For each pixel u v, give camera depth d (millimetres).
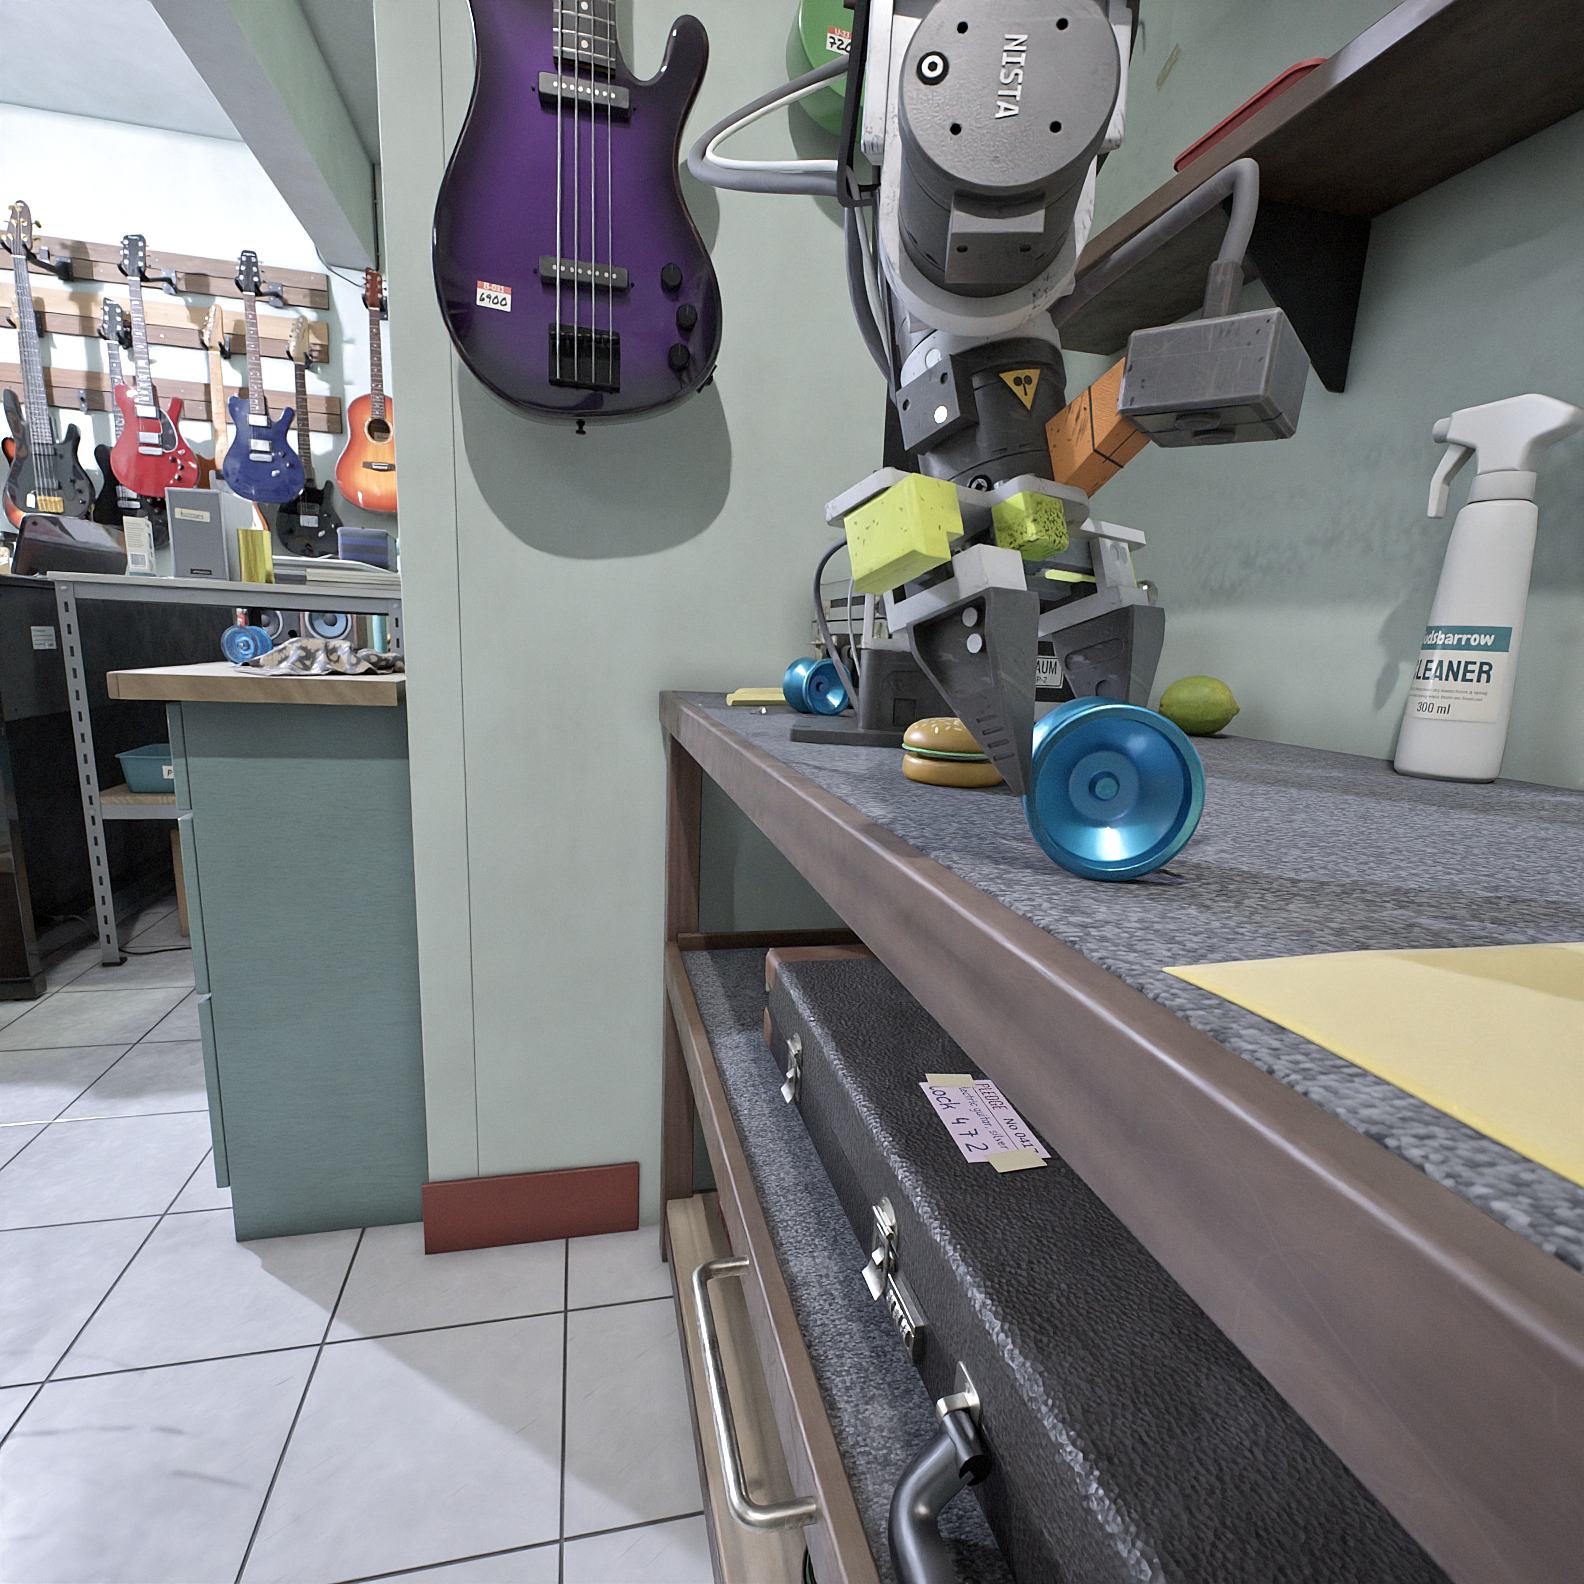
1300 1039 167
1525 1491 98
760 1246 572
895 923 293
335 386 4019
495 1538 856
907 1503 390
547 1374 1048
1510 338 610
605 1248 1267
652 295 930
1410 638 685
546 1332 1111
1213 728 811
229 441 3967
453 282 885
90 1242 1231
